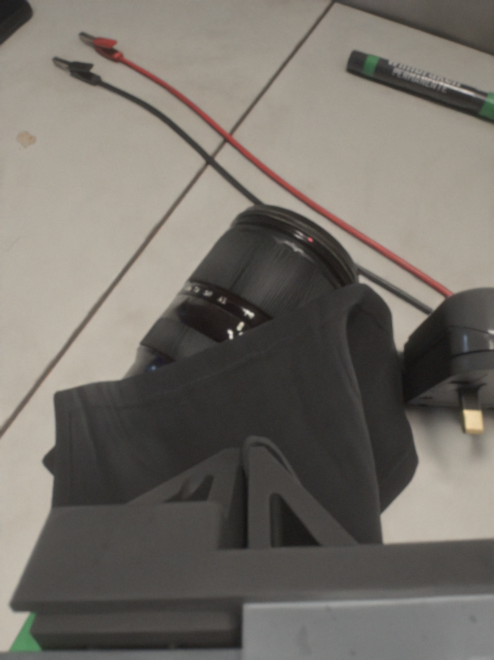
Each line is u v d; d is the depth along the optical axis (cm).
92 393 18.3
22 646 16.7
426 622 5.8
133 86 29.7
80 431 19.3
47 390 22.0
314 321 16.6
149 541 6.9
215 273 16.9
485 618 5.7
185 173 26.7
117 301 23.7
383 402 20.3
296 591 6.1
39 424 21.4
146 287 24.0
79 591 6.3
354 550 6.5
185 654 6.2
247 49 30.6
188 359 14.8
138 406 15.1
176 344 15.6
